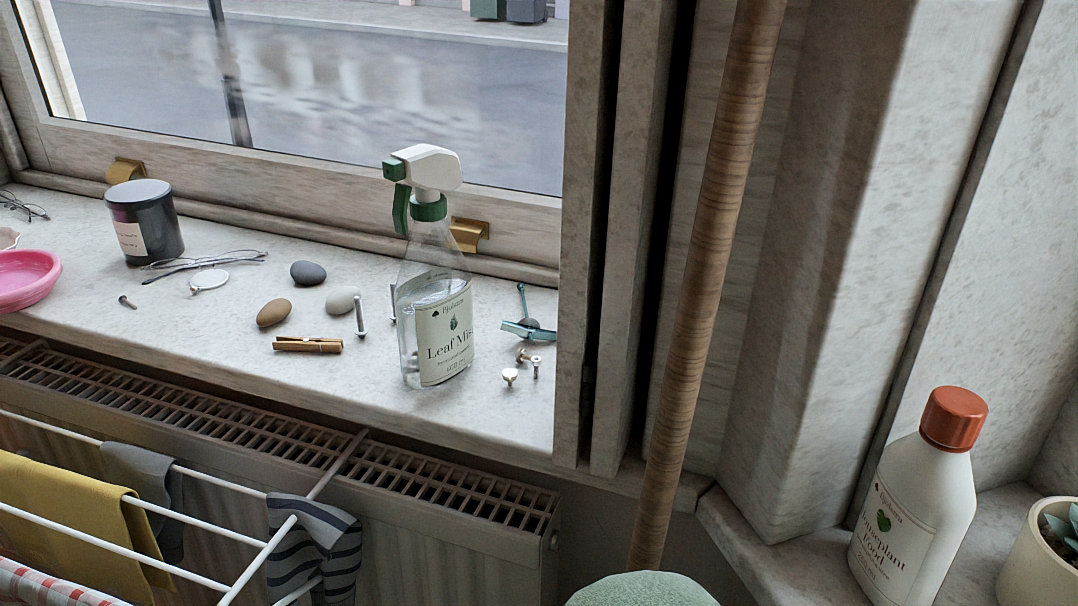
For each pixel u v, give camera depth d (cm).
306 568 74.4
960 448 44.4
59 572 83.4
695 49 45.1
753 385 53.7
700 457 61.0
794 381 48.9
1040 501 50.2
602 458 59.7
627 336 52.9
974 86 39.1
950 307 46.6
